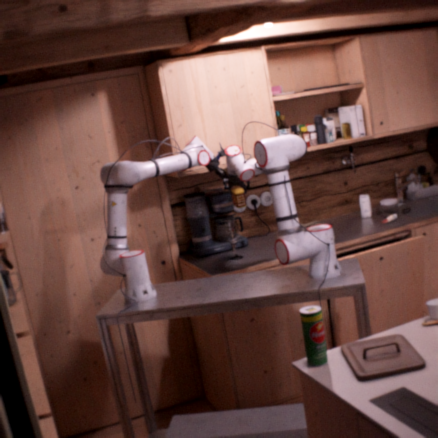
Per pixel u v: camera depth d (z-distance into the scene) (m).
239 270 3.225
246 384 3.328
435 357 1.838
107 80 3.464
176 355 3.795
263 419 2.997
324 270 2.756
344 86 3.668
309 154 3.978
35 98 3.340
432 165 4.321
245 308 2.687
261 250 3.537
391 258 3.420
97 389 3.648
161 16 1.771
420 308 3.614
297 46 3.717
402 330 2.088
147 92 3.549
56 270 3.488
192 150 3.228
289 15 2.633
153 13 1.740
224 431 2.944
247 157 3.503
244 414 3.079
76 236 3.506
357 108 3.740
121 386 2.857
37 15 1.634
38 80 3.354
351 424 1.717
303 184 3.986
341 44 3.838
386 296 3.486
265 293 2.688
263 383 3.363
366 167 4.130
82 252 3.528
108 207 2.982
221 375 3.435
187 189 3.726
